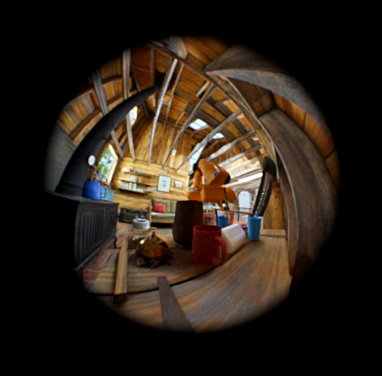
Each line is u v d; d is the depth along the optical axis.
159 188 2.775
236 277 0.077
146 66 0.511
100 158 1.045
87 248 0.165
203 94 0.748
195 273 0.102
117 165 2.067
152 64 0.463
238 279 0.072
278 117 0.191
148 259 0.127
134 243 0.182
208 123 1.280
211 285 0.070
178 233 0.219
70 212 0.129
